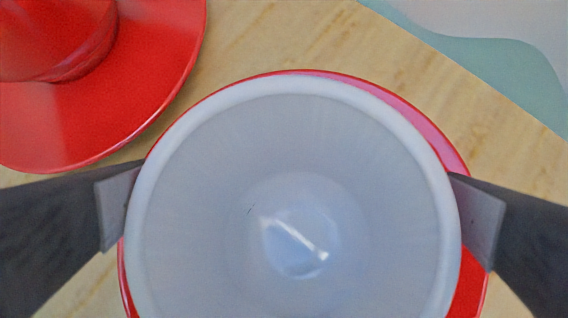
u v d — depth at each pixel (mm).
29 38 125
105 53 175
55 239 57
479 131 167
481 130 167
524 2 149
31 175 181
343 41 186
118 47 179
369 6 350
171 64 172
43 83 177
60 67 147
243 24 194
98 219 72
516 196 68
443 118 170
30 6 117
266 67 185
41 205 55
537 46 175
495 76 309
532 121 166
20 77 140
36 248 52
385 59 181
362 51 183
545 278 52
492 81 317
